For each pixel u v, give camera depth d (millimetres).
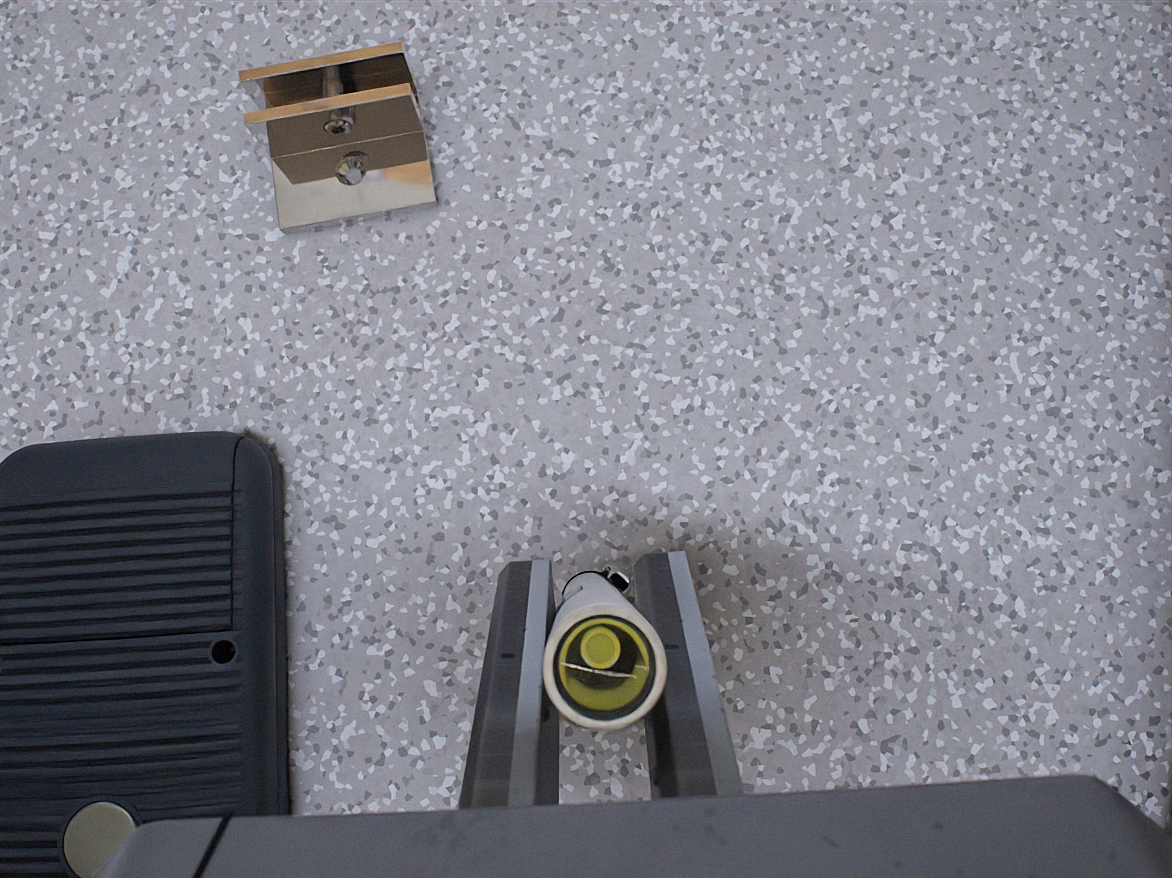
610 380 243
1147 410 240
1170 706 227
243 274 249
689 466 239
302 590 234
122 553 211
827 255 248
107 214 252
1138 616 231
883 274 247
